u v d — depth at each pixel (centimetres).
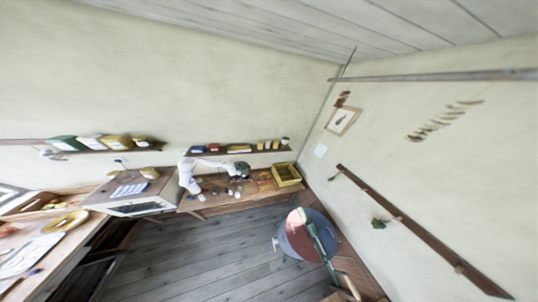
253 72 75.9
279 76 81.5
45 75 55.9
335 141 100.0
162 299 98.2
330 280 119.2
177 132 95.1
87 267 108.8
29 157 82.3
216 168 144.7
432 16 30.0
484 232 40.0
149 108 77.1
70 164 93.8
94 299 91.6
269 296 105.8
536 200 32.4
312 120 121.8
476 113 39.4
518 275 35.5
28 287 63.2
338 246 108.6
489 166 38.1
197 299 100.1
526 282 34.5
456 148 43.7
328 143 108.3
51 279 71.3
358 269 90.1
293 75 83.3
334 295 100.4
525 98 32.5
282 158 164.1
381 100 65.1
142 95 70.9
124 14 48.7
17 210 85.7
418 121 52.3
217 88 77.9
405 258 61.5
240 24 46.1
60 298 92.0
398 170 60.8
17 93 58.1
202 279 110.4
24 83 56.2
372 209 75.5
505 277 37.4
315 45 57.6
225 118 96.0
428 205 51.9
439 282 50.9
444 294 49.9
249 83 80.3
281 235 101.8
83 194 111.0
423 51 49.1
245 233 148.4
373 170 72.7
